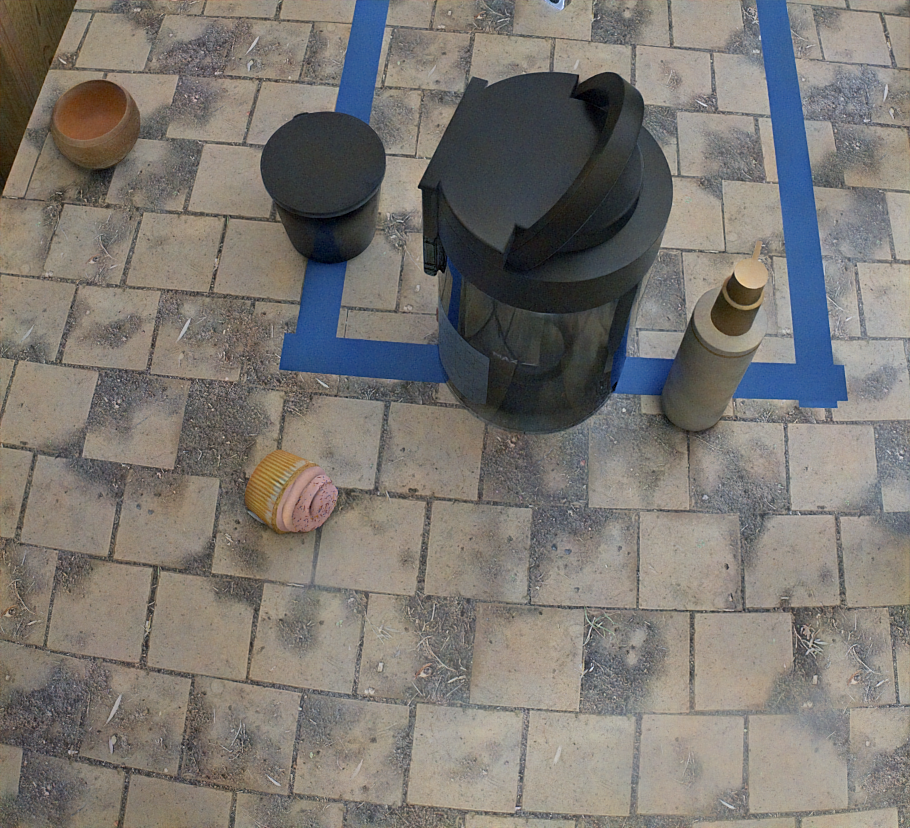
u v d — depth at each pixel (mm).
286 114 1062
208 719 719
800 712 746
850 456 878
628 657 771
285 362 904
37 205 980
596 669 764
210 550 800
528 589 800
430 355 917
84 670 730
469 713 739
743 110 1098
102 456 839
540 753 723
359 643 766
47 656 733
